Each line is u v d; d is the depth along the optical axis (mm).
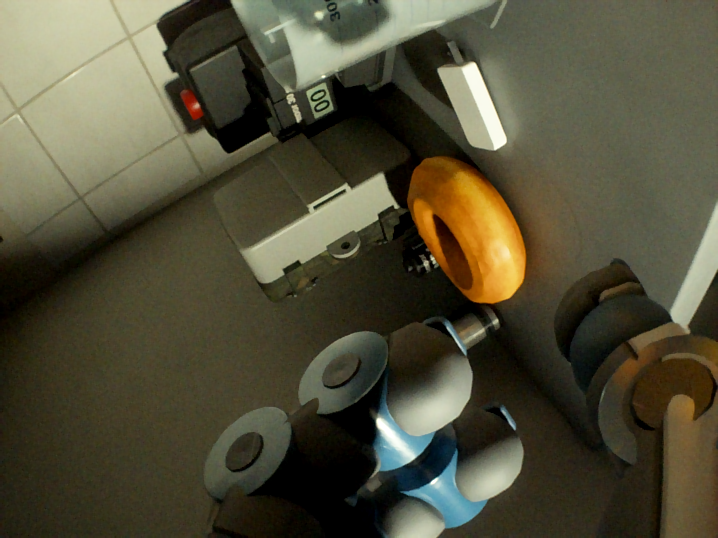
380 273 565
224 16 486
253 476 93
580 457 414
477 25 236
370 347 106
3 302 630
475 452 113
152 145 619
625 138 189
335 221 407
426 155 392
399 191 421
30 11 422
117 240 679
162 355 556
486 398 465
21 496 475
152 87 568
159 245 655
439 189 313
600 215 233
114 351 571
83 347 583
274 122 433
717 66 128
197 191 700
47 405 543
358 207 410
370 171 405
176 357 551
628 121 182
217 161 688
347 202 401
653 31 144
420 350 100
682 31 133
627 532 62
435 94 321
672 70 147
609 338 94
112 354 569
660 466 65
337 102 456
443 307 528
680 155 165
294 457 95
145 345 568
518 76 232
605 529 67
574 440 425
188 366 542
